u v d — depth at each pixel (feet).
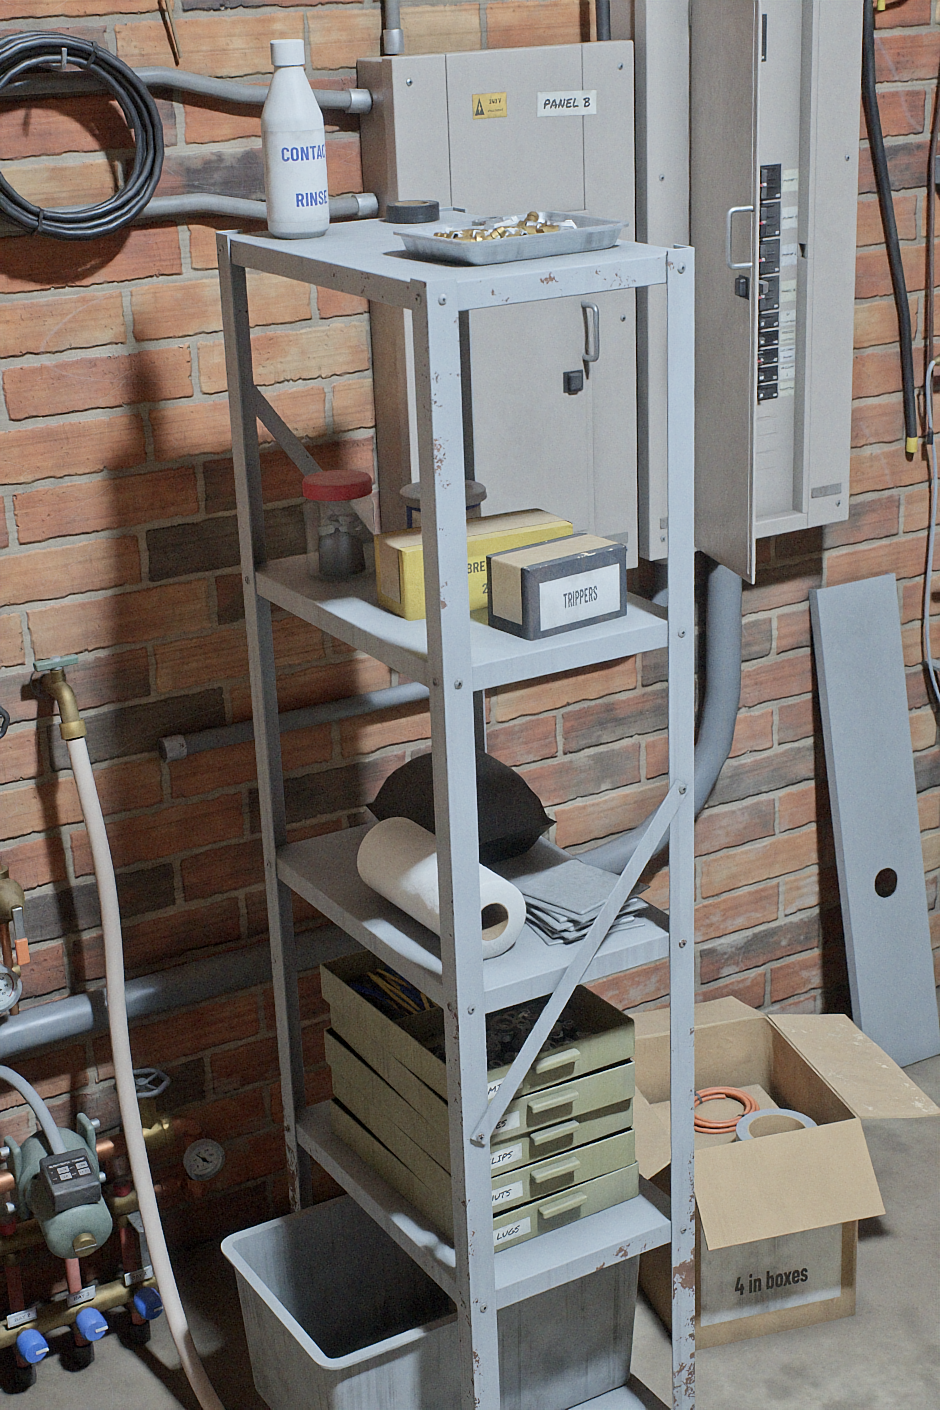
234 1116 9.892
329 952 9.603
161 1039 9.568
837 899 11.524
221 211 8.510
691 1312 8.152
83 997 9.100
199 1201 9.926
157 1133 9.133
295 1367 8.089
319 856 8.308
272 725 8.248
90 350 8.487
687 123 9.222
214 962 9.375
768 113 9.520
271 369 8.914
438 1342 7.966
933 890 11.891
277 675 9.344
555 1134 7.780
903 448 10.847
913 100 10.249
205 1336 9.365
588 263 6.613
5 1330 8.957
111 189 8.346
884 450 10.786
